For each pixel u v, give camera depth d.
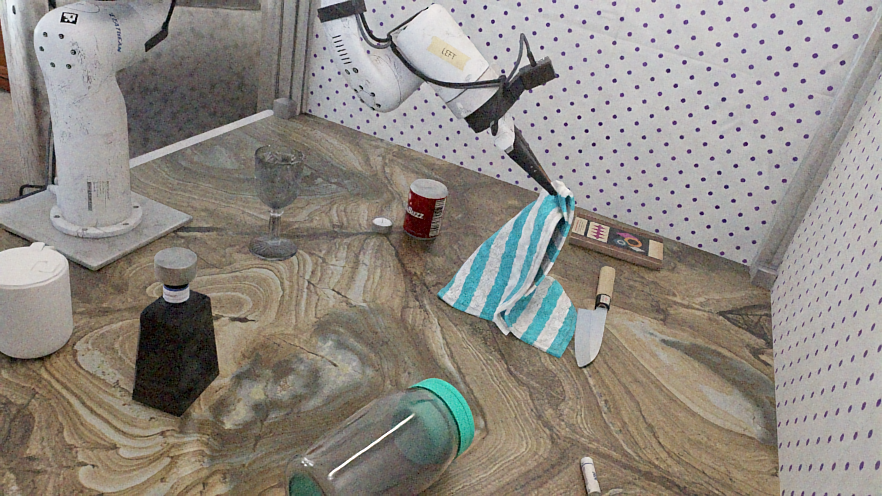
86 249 0.936
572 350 0.963
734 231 1.303
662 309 1.111
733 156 1.249
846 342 0.769
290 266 1.013
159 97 2.005
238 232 1.069
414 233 1.154
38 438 0.665
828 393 0.764
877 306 0.721
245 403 0.757
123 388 0.742
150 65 1.944
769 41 1.150
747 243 1.303
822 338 0.856
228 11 1.984
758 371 1.007
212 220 1.086
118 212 0.982
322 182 1.282
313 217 1.157
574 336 0.995
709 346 1.041
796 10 1.116
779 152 1.214
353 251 1.085
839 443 0.682
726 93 1.210
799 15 1.117
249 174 1.253
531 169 0.875
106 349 0.789
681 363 0.987
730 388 0.956
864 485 0.595
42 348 0.739
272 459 0.697
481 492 0.711
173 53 1.962
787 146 1.205
